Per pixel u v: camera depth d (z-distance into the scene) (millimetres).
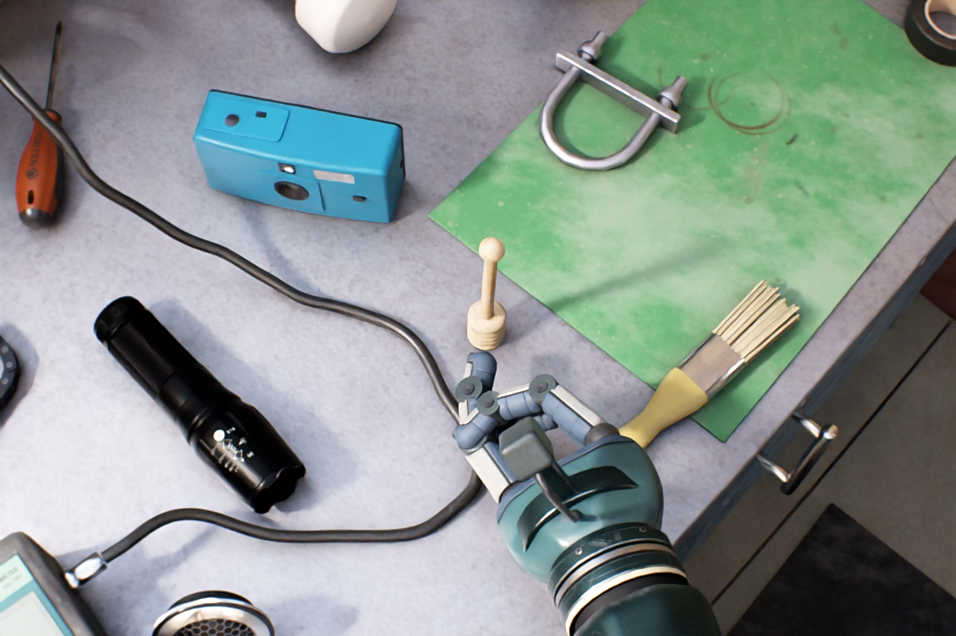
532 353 762
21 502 720
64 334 760
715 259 786
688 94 831
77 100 822
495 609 705
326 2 789
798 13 859
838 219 799
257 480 689
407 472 733
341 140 743
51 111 795
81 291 771
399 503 726
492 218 793
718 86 834
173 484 727
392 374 755
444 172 807
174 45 839
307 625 698
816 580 1501
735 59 842
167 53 837
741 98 831
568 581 606
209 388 714
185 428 708
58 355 755
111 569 707
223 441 696
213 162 762
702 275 782
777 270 784
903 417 1584
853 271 785
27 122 815
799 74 839
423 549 716
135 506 721
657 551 609
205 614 640
